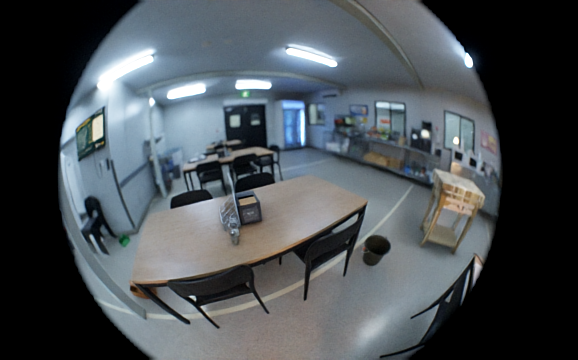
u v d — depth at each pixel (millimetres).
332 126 5800
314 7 766
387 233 1572
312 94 6281
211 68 2395
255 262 698
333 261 1366
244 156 2703
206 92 4380
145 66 1133
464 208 583
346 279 1112
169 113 4472
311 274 1250
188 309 749
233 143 4806
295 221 965
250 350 484
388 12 417
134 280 342
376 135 3653
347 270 1215
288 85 4966
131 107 1671
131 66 807
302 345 534
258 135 6736
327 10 784
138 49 623
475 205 398
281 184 1536
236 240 765
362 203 1082
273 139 7069
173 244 708
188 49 1325
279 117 6413
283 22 1131
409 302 556
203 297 619
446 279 436
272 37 1535
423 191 2364
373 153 4093
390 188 2756
